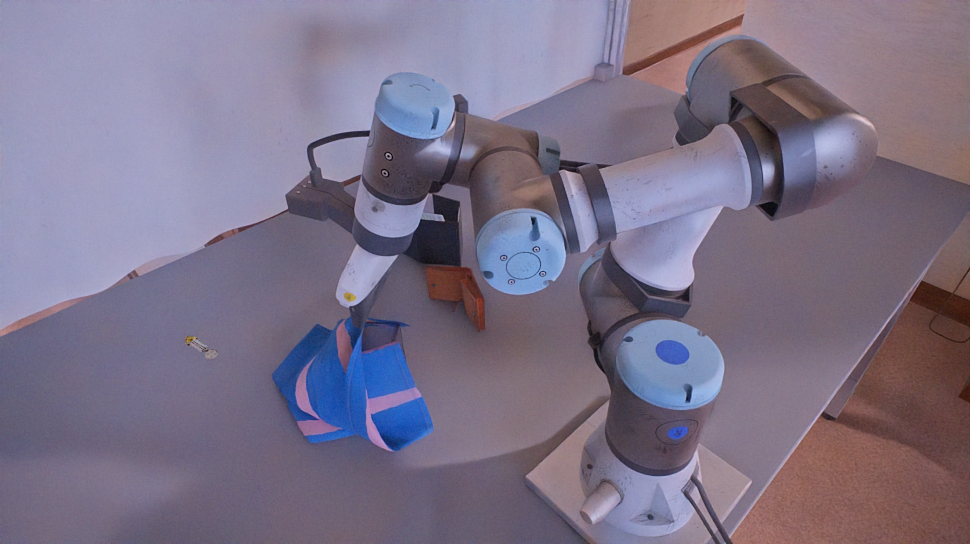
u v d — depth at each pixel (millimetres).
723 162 389
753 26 1861
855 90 1729
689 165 394
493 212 401
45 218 816
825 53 1744
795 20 1763
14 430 712
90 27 757
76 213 842
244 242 1006
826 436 1485
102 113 820
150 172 890
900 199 1068
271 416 720
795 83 403
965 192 1081
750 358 777
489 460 666
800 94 391
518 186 414
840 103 378
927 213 1031
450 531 602
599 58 1548
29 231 819
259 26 903
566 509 602
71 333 841
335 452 678
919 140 1666
